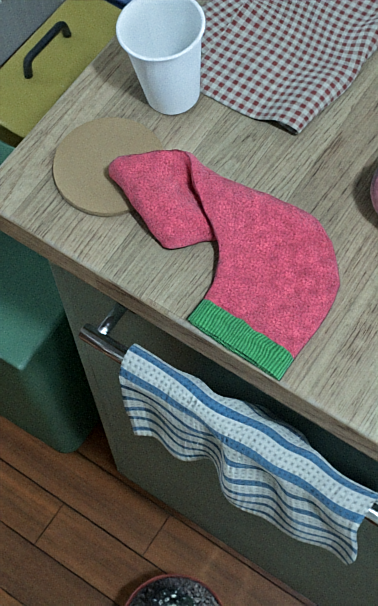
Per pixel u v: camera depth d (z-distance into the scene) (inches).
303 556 50.47
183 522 61.88
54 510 62.30
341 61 32.37
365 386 27.78
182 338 29.75
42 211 30.50
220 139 31.55
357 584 48.26
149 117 31.98
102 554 61.05
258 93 32.16
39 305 47.08
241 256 29.12
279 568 57.05
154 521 61.88
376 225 30.05
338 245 29.77
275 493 33.11
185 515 61.41
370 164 31.02
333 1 33.87
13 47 77.28
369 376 27.91
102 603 59.76
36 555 61.10
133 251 29.82
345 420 27.37
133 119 31.96
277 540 51.09
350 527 30.90
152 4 30.12
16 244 48.57
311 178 30.84
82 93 32.46
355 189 30.63
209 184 29.47
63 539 61.50
